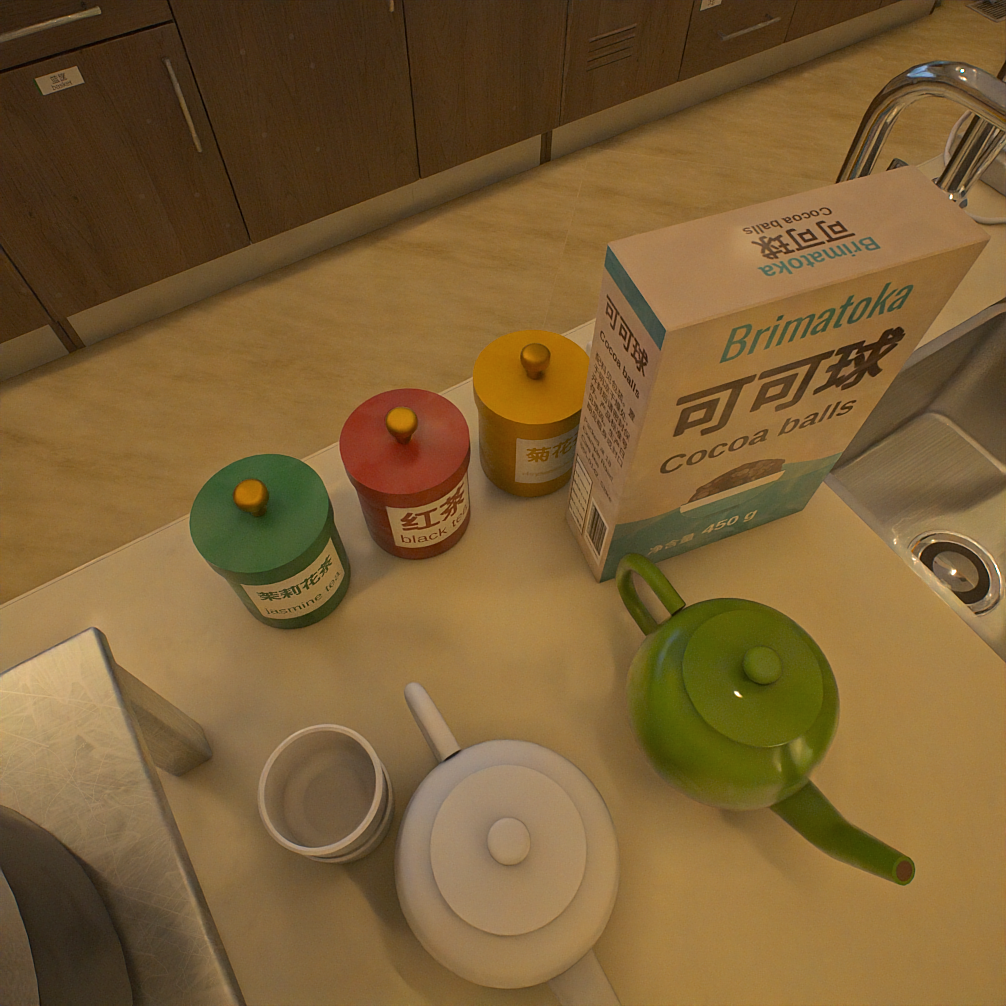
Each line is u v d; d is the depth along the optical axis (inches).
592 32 77.78
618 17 78.13
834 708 16.95
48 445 68.85
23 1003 8.74
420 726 19.09
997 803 19.45
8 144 56.05
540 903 14.41
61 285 66.67
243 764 19.98
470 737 20.37
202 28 57.51
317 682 21.17
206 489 19.55
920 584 22.78
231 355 74.66
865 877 18.54
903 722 20.58
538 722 20.59
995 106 17.64
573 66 79.74
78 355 74.69
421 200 85.09
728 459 18.80
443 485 19.86
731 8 85.72
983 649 21.68
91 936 11.11
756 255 14.39
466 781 15.64
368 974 17.46
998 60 104.50
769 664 16.03
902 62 103.92
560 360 21.86
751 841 18.99
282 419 70.43
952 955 17.64
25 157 57.37
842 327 15.49
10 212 59.73
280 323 76.97
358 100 69.21
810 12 93.35
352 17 63.20
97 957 10.98
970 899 18.26
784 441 19.15
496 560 23.21
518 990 17.30
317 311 77.87
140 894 12.44
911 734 20.40
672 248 14.48
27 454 68.32
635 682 18.22
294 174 71.29
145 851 12.79
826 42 102.99
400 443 20.25
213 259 73.41
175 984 11.77
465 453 20.16
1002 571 30.41
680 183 89.18
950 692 21.02
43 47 52.71
